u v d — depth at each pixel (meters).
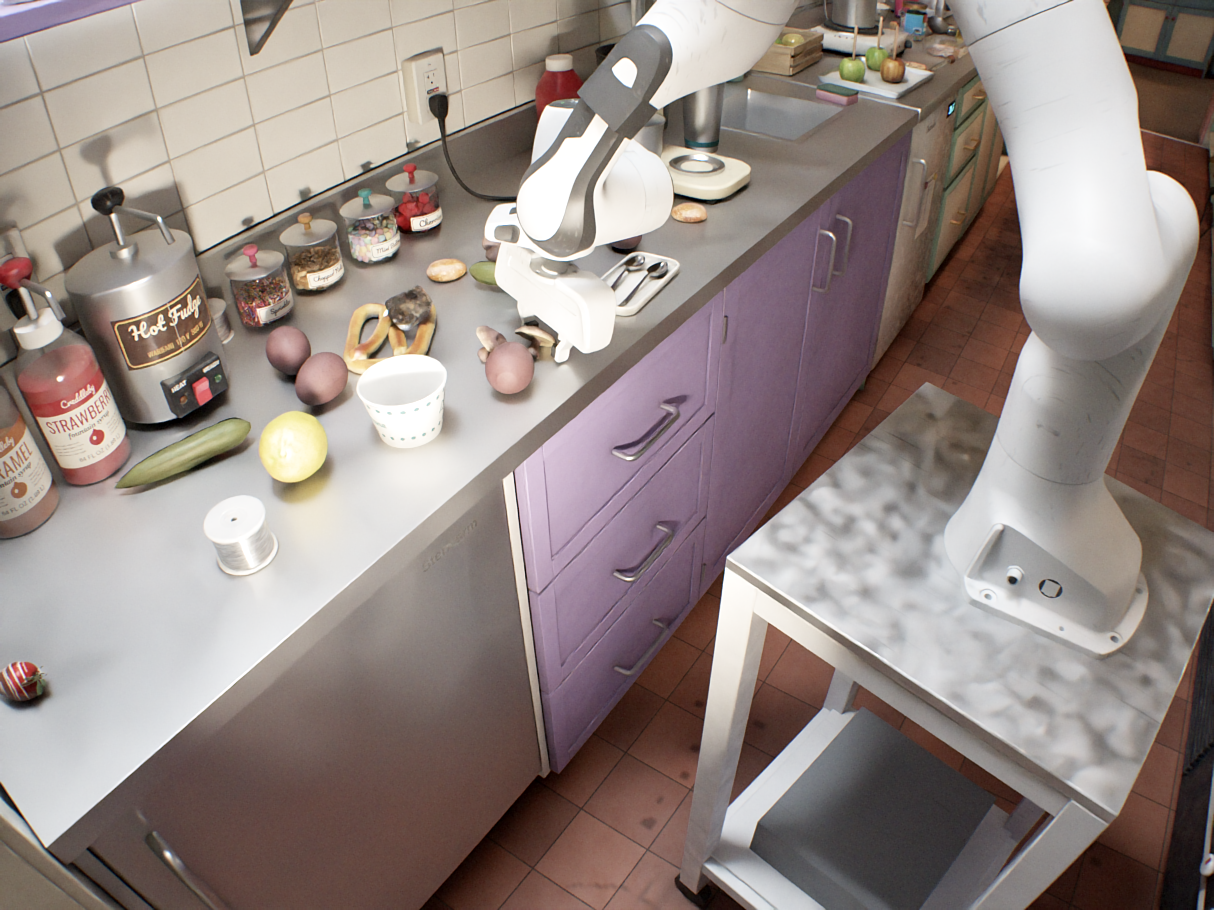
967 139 2.605
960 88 2.324
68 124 0.929
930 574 0.768
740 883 1.190
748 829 1.250
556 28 1.650
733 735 0.975
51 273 0.990
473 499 0.909
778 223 1.366
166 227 0.803
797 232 1.485
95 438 0.881
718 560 1.798
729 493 1.701
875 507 0.842
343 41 1.242
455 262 1.248
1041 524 0.678
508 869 1.424
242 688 0.705
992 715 0.641
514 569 1.107
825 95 1.934
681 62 0.679
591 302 0.949
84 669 0.701
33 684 0.663
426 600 0.946
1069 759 0.600
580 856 1.441
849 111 1.877
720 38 0.666
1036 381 0.635
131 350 0.904
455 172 1.484
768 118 2.029
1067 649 0.685
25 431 0.820
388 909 1.143
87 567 0.803
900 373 2.576
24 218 0.928
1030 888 0.670
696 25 0.663
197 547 0.825
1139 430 2.316
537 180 0.790
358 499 0.875
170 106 1.043
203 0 1.012
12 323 0.936
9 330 0.967
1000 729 0.630
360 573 0.793
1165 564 0.753
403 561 0.843
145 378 0.931
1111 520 0.675
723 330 1.349
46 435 0.857
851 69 2.028
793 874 1.154
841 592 0.758
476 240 1.347
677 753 1.603
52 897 0.560
